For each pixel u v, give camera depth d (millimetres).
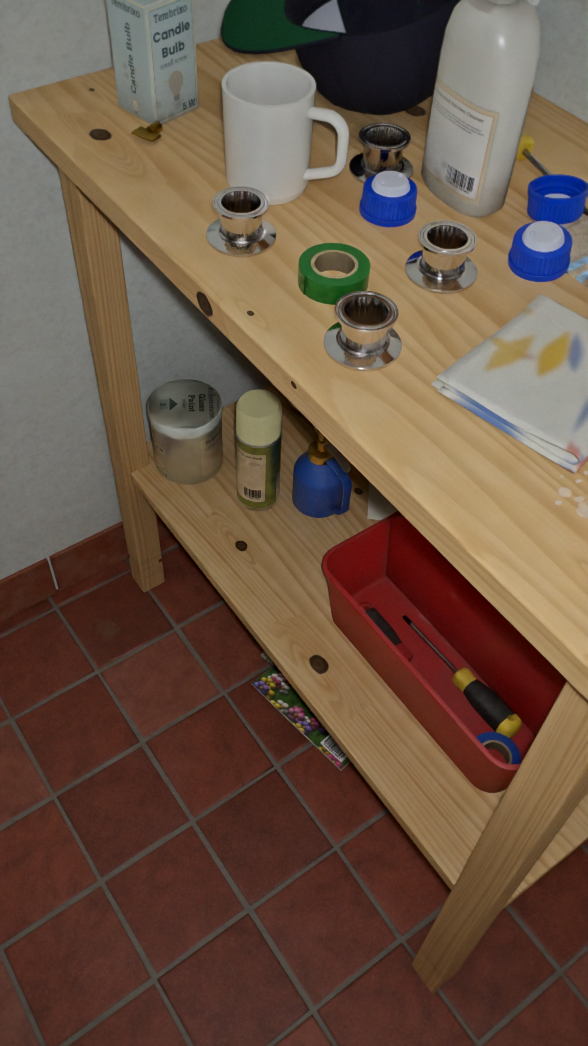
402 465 657
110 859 1342
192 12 897
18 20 954
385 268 806
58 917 1290
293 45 863
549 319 754
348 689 1170
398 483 650
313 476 1290
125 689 1517
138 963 1256
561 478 654
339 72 892
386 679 1162
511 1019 1230
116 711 1490
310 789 1418
